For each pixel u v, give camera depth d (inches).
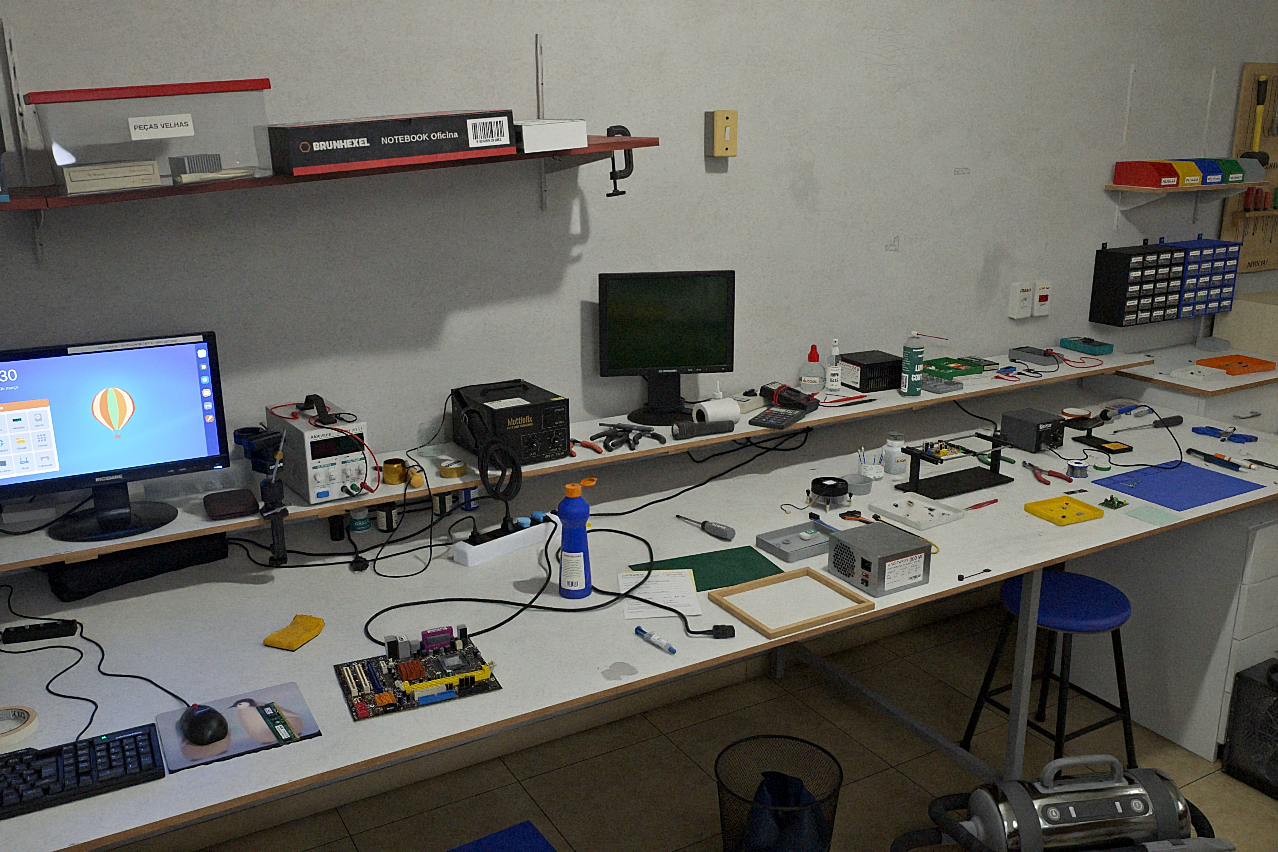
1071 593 111.84
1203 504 104.67
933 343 137.25
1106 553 124.95
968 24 127.93
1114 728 123.48
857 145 123.98
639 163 110.72
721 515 102.83
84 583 85.16
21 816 59.41
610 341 109.66
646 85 109.07
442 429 106.81
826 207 123.85
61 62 83.94
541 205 106.27
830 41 118.82
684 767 116.71
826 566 91.20
